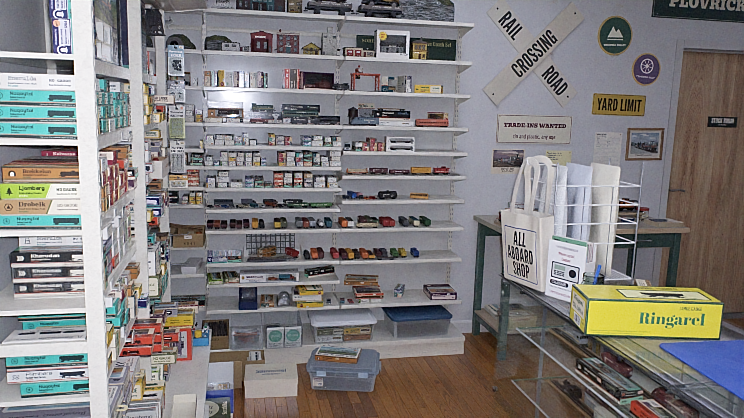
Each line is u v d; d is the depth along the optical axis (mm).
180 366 2788
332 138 3887
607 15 4382
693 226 4941
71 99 1486
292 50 3746
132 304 2170
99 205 1514
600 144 4533
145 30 2653
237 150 4006
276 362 3898
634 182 4644
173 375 2696
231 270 4126
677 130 4770
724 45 4604
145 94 2362
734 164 4926
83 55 1450
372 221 4071
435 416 3316
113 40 2081
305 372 3806
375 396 3522
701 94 4762
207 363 2827
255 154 3802
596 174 2444
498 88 4279
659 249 4775
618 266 4734
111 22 2048
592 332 1872
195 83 3652
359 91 3842
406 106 4189
